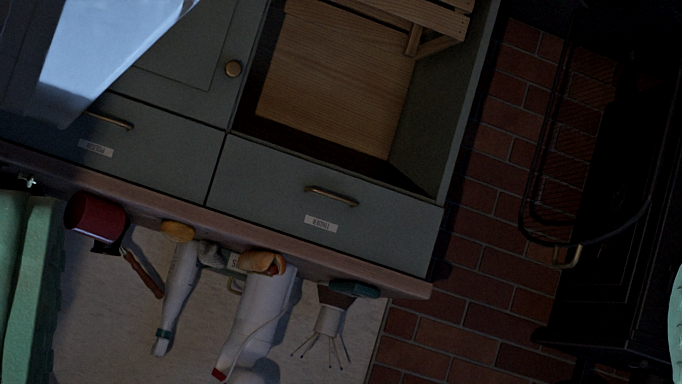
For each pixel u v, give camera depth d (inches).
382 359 127.07
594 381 133.33
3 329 5.53
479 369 129.89
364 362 127.39
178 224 107.22
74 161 103.00
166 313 118.20
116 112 104.14
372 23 124.66
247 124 124.14
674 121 116.36
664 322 112.35
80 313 119.97
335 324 120.91
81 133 103.27
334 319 120.83
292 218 107.77
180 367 122.32
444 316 129.13
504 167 131.72
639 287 113.16
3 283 5.66
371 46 128.03
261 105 124.62
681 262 112.37
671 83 137.75
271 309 113.58
